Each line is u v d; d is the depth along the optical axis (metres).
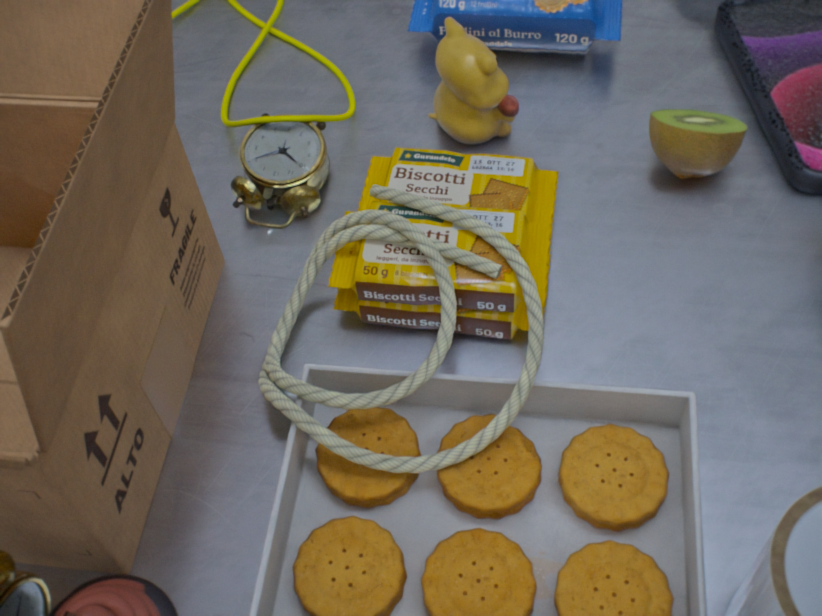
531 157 0.629
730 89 0.652
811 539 0.375
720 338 0.539
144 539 0.495
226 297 0.581
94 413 0.432
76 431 0.416
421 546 0.478
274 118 0.611
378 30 0.715
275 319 0.569
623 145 0.629
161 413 0.510
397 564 0.457
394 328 0.559
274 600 0.465
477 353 0.545
